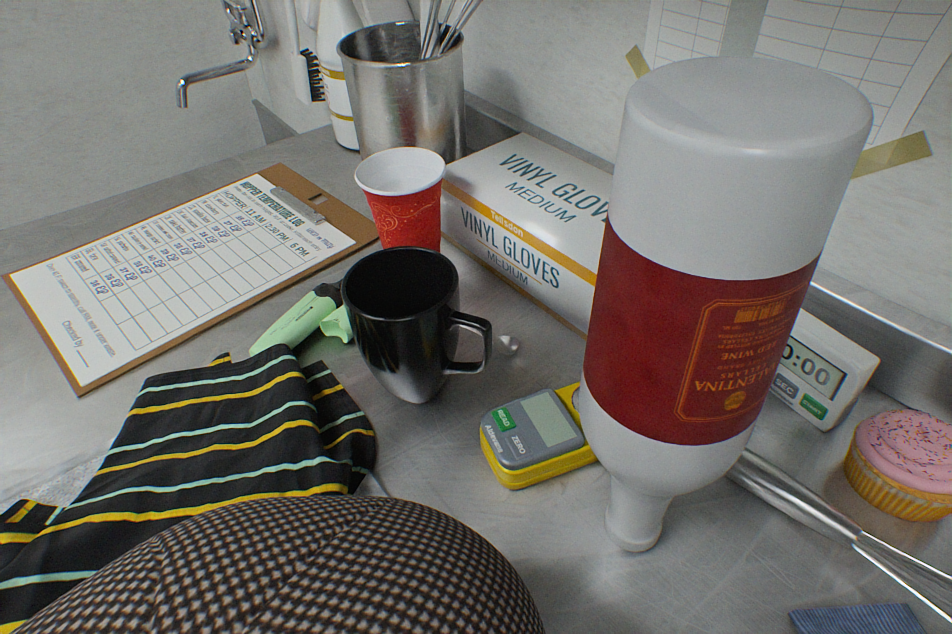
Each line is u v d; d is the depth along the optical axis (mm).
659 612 345
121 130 1462
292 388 446
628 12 524
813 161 170
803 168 170
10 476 438
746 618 341
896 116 393
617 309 232
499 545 379
